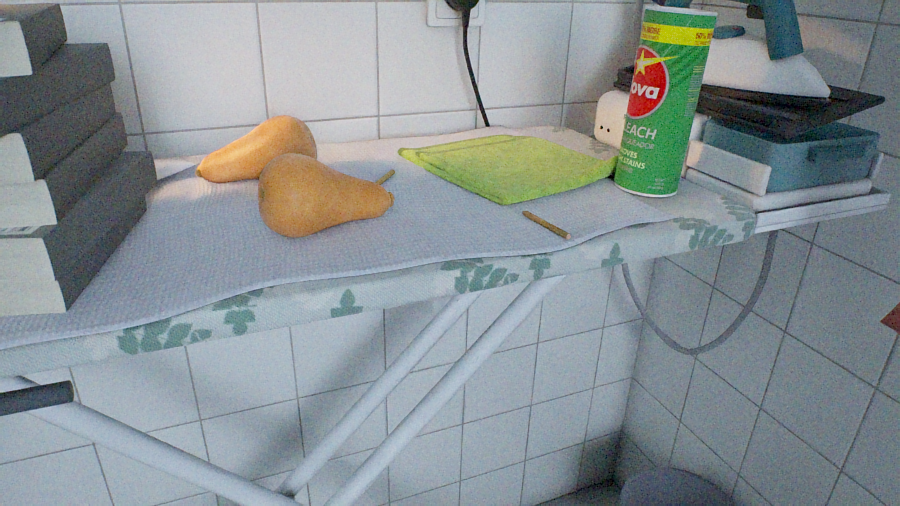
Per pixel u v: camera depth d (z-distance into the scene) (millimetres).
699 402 1113
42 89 370
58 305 381
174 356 864
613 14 915
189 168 657
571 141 803
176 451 645
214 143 766
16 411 389
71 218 379
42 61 371
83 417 580
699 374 1103
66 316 381
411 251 479
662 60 558
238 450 974
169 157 752
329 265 456
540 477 1314
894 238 744
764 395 971
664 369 1192
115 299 402
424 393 1081
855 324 809
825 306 847
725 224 561
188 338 397
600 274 1131
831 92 677
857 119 765
